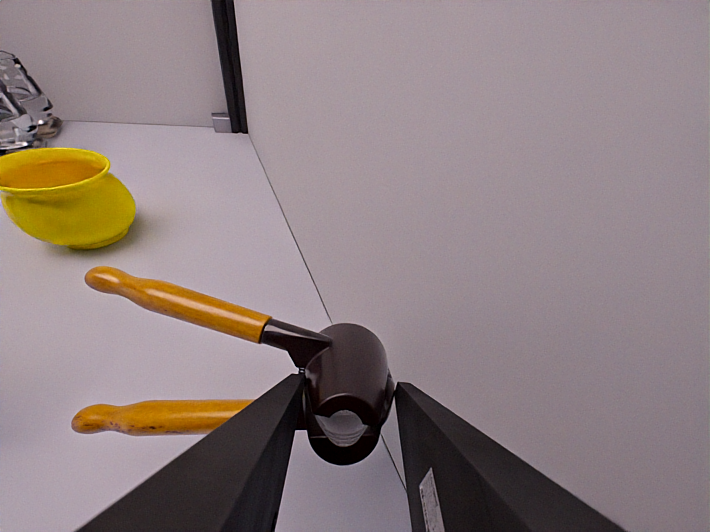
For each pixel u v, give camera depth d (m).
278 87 0.325
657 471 0.068
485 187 0.096
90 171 0.325
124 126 0.560
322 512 0.193
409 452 0.096
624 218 0.064
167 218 0.384
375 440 0.098
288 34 0.256
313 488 0.201
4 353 0.224
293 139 0.310
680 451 0.063
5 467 0.177
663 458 0.066
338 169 0.211
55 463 0.183
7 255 0.290
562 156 0.073
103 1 0.447
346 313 0.259
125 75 0.521
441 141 0.111
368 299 0.207
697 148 0.053
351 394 0.098
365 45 0.146
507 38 0.080
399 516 0.200
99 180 0.283
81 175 0.327
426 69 0.111
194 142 0.572
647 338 0.065
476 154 0.097
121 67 0.511
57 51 0.463
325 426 0.117
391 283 0.170
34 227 0.265
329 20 0.177
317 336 0.129
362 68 0.153
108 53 0.491
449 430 0.072
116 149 0.489
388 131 0.142
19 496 0.170
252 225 0.411
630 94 0.059
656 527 0.070
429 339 0.145
